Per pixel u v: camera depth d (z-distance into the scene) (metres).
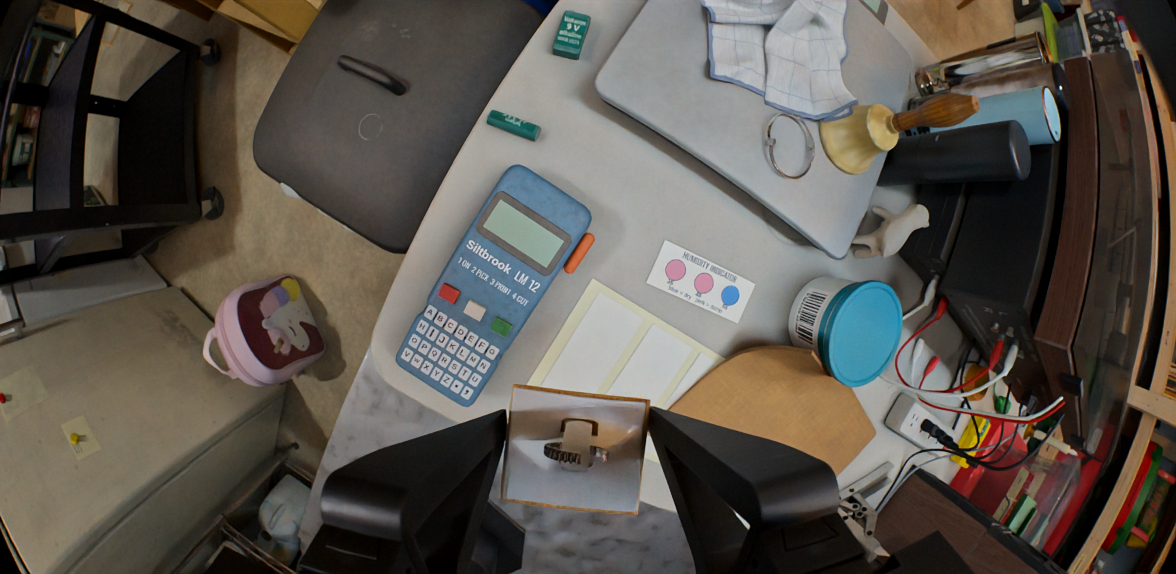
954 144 0.240
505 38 0.427
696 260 0.370
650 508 0.502
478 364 0.322
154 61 0.790
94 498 0.201
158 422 0.509
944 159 0.257
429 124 0.431
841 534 0.054
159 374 0.613
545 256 0.313
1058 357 0.152
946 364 0.435
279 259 1.014
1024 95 0.168
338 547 0.052
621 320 0.370
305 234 1.014
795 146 0.318
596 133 0.346
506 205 0.304
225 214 0.966
